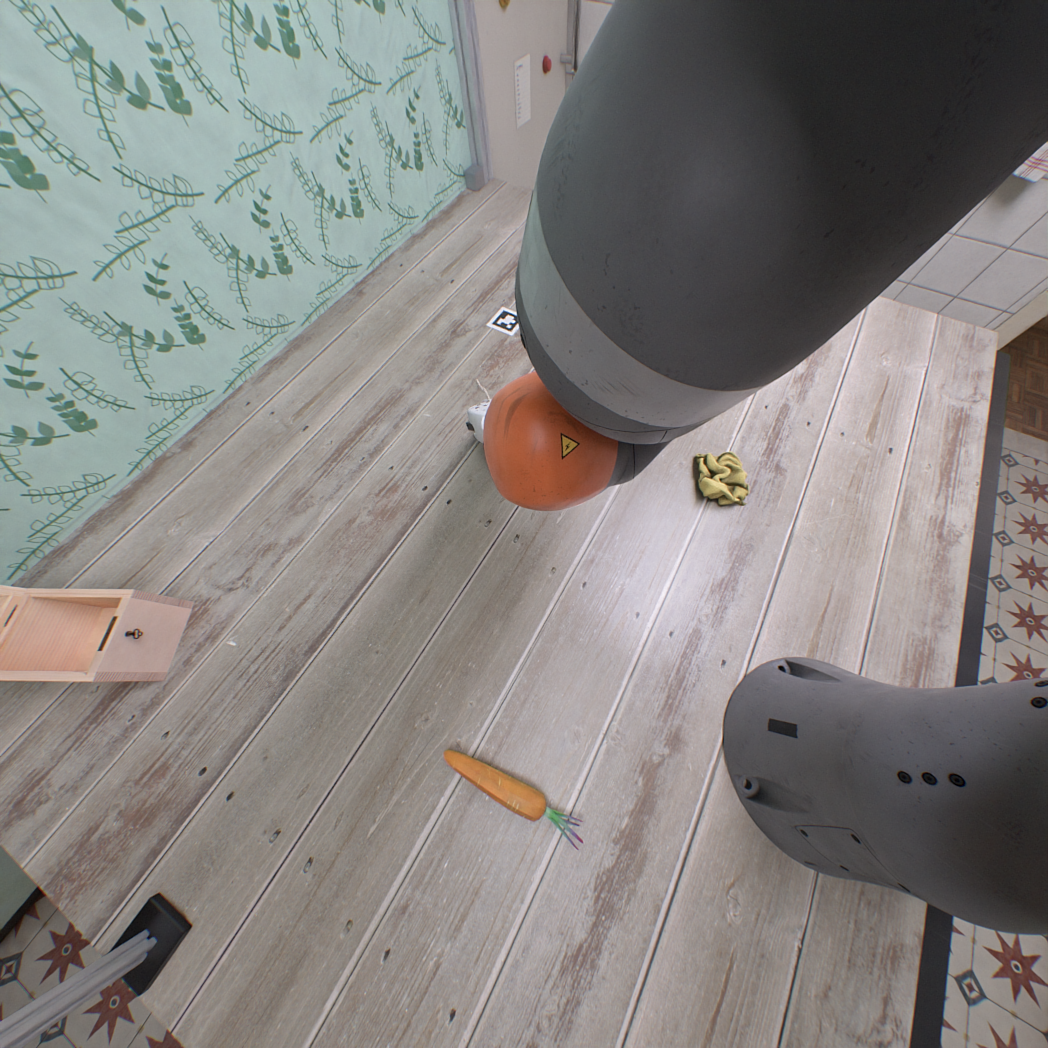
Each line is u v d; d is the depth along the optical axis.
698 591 0.543
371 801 0.447
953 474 0.615
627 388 0.145
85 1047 0.880
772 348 0.120
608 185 0.099
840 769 0.323
